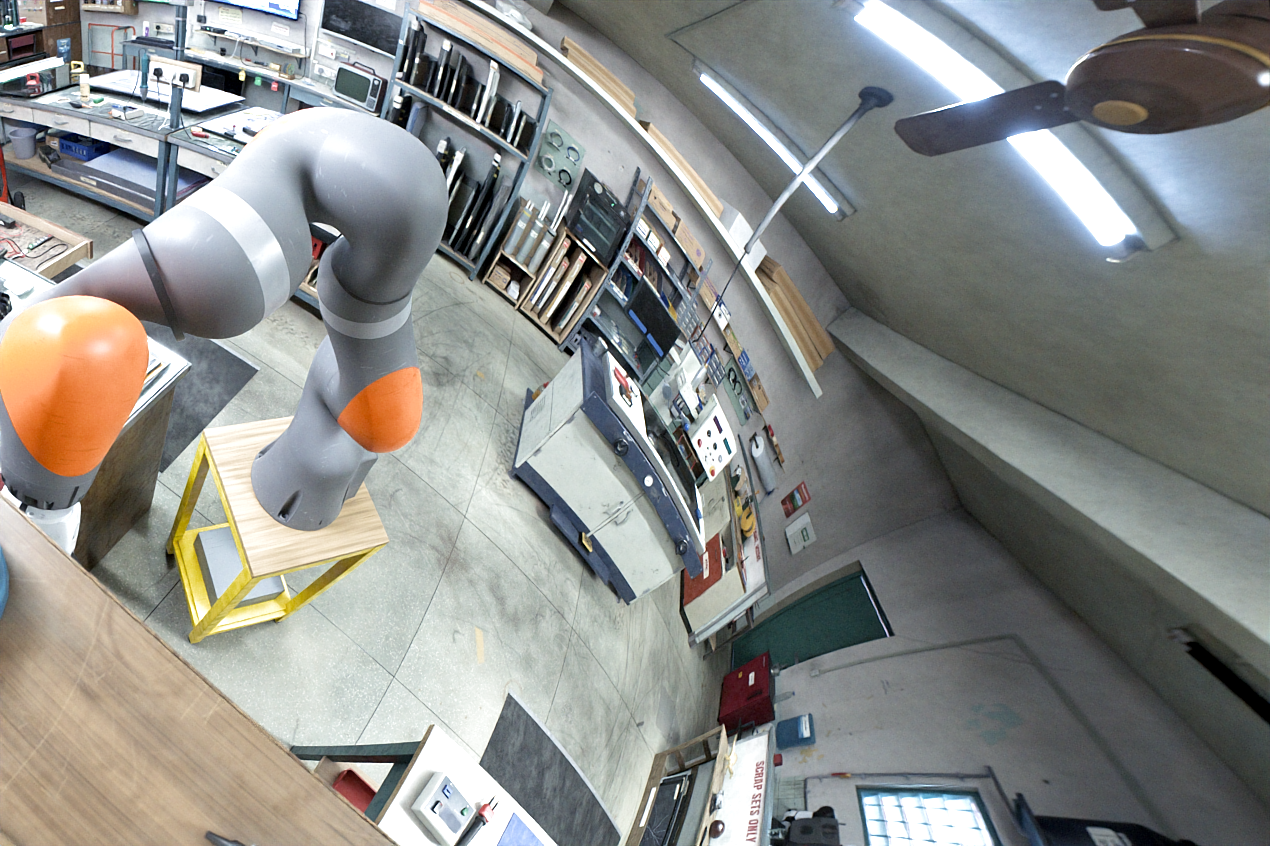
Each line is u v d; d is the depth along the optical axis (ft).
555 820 3.426
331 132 1.073
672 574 3.146
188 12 9.049
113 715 0.746
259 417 6.680
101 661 0.788
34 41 11.582
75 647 0.802
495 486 5.939
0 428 1.415
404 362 1.804
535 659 4.641
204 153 6.105
